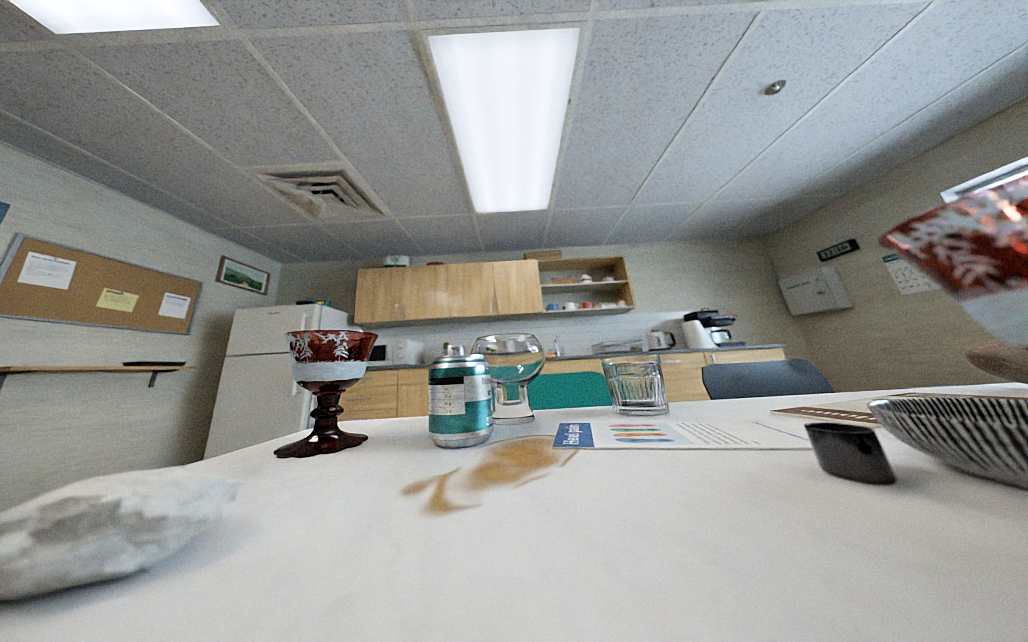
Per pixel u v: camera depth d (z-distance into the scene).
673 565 0.097
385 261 2.608
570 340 2.576
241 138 1.363
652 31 1.015
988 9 1.006
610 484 0.164
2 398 1.252
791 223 2.563
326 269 2.838
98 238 1.597
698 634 0.072
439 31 0.972
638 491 0.153
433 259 2.854
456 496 0.160
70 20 0.890
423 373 1.929
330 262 2.861
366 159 1.541
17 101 1.133
